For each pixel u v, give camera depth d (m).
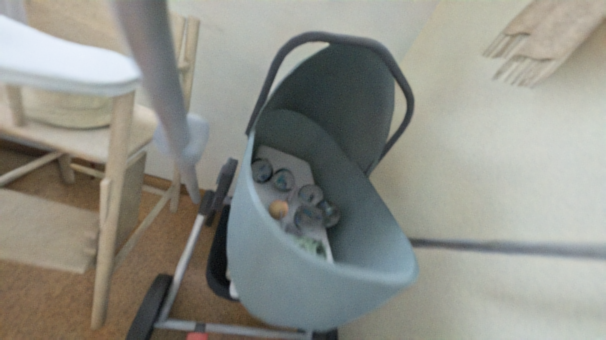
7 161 0.904
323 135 0.981
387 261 0.447
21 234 0.513
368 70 0.622
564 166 0.404
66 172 0.891
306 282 0.281
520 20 0.492
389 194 0.782
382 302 0.341
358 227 0.600
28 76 0.249
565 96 0.433
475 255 0.487
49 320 0.612
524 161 0.460
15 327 0.576
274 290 0.303
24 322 0.589
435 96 0.732
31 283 0.654
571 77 0.434
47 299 0.643
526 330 0.383
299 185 0.813
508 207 0.460
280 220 0.577
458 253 0.519
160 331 0.701
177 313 0.759
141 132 0.588
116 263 0.614
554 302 0.364
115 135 0.420
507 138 0.502
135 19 0.091
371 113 0.685
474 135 0.573
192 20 0.561
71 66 0.306
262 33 0.842
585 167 0.380
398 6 0.852
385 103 0.604
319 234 0.640
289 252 0.268
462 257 0.509
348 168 0.773
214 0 0.770
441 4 0.848
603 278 0.329
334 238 0.660
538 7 0.470
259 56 0.884
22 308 0.607
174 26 0.566
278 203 0.583
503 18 0.601
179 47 0.593
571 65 0.440
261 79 0.933
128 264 0.809
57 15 0.538
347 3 0.826
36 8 0.529
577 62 0.433
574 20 0.392
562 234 0.380
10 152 0.939
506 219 0.457
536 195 0.426
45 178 0.920
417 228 0.638
